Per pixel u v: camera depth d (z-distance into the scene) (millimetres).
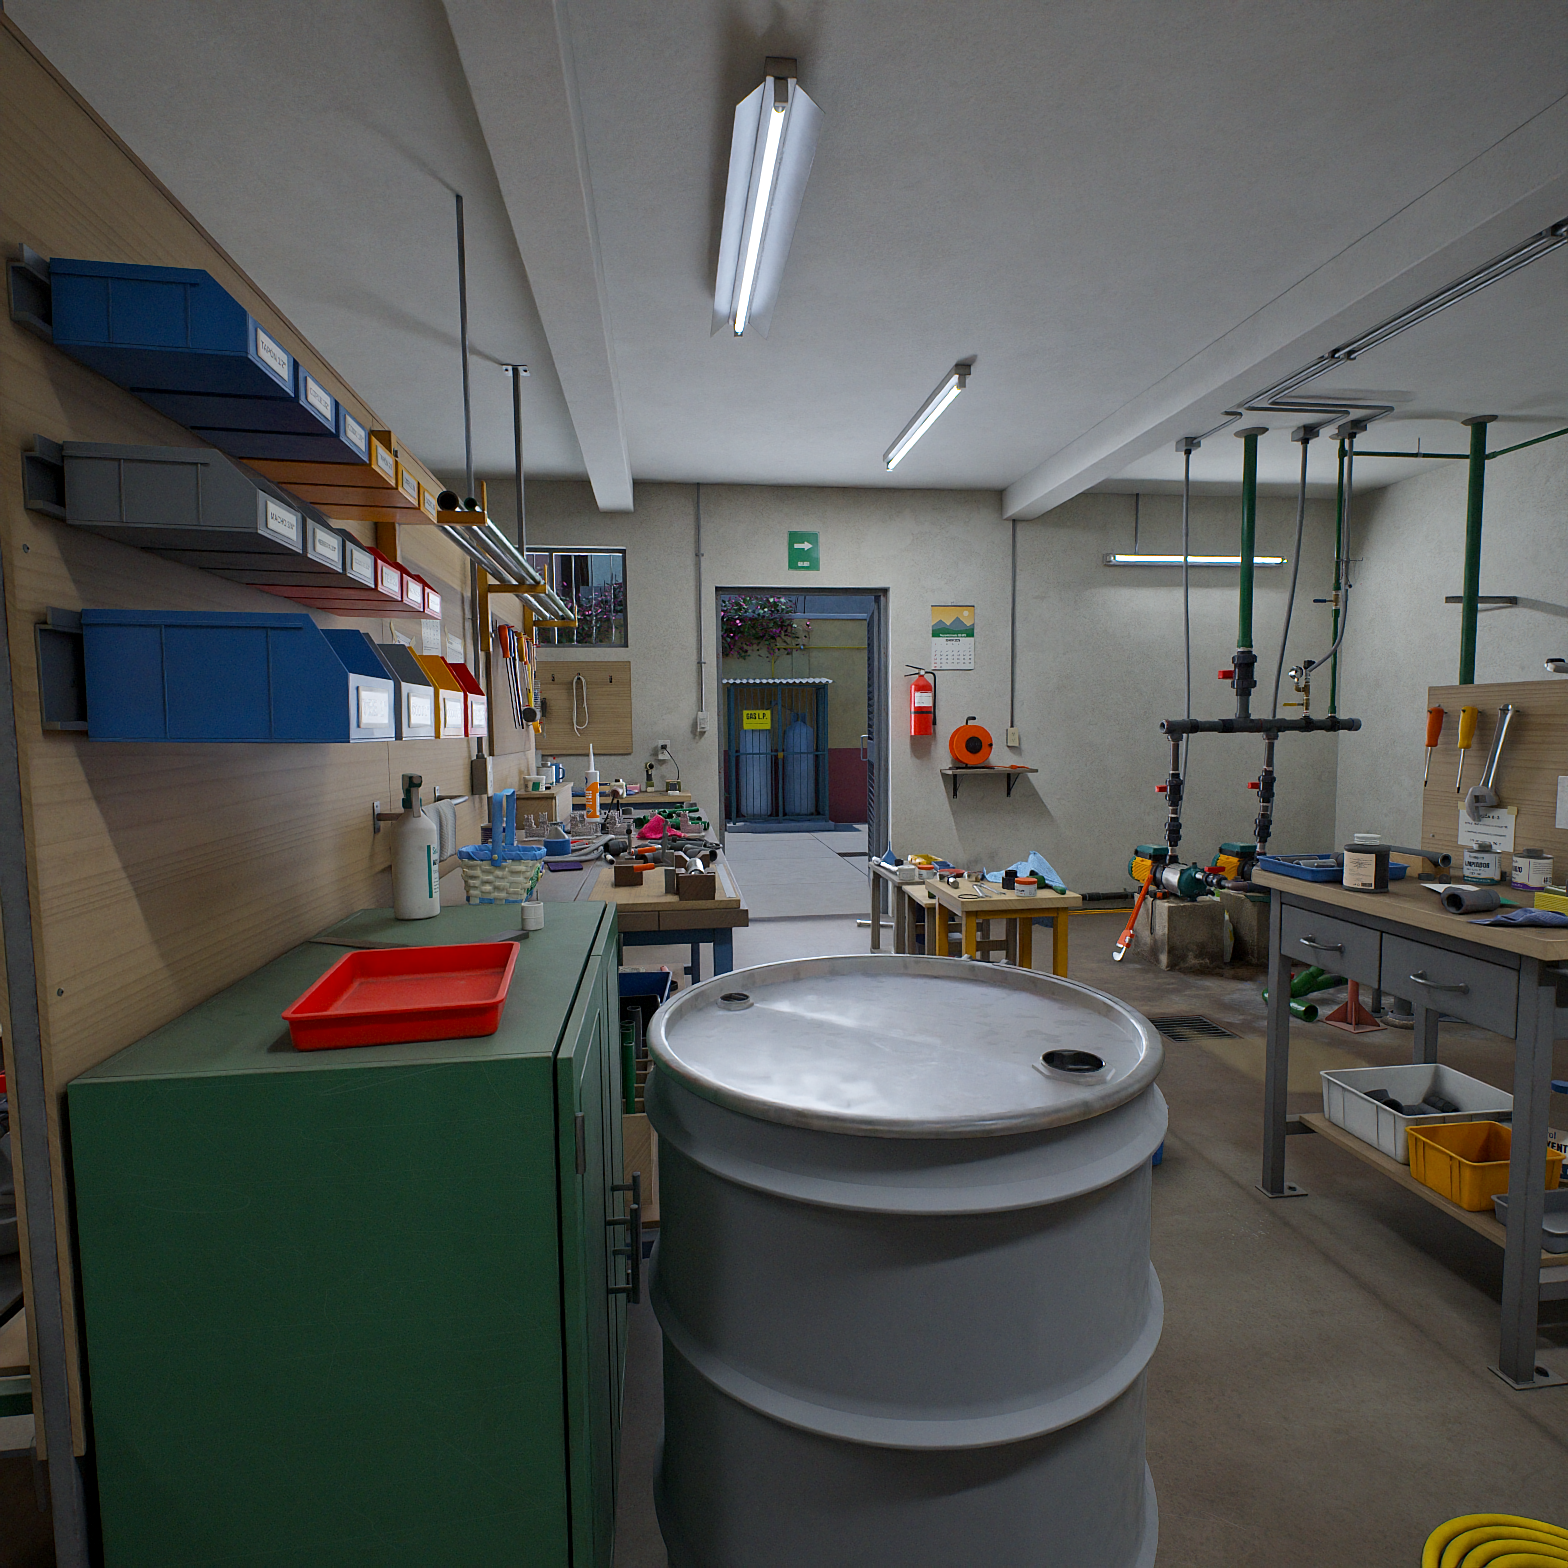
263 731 873
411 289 3006
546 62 1744
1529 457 4746
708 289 3029
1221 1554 1342
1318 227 2691
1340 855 2280
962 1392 870
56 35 1896
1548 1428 1573
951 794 5810
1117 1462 961
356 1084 853
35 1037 812
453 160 2327
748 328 3330
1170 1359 1753
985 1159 854
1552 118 2157
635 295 3066
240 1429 864
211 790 1112
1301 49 1976
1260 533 5948
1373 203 2569
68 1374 840
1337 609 4710
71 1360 839
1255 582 5970
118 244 944
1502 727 2129
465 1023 919
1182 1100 2951
